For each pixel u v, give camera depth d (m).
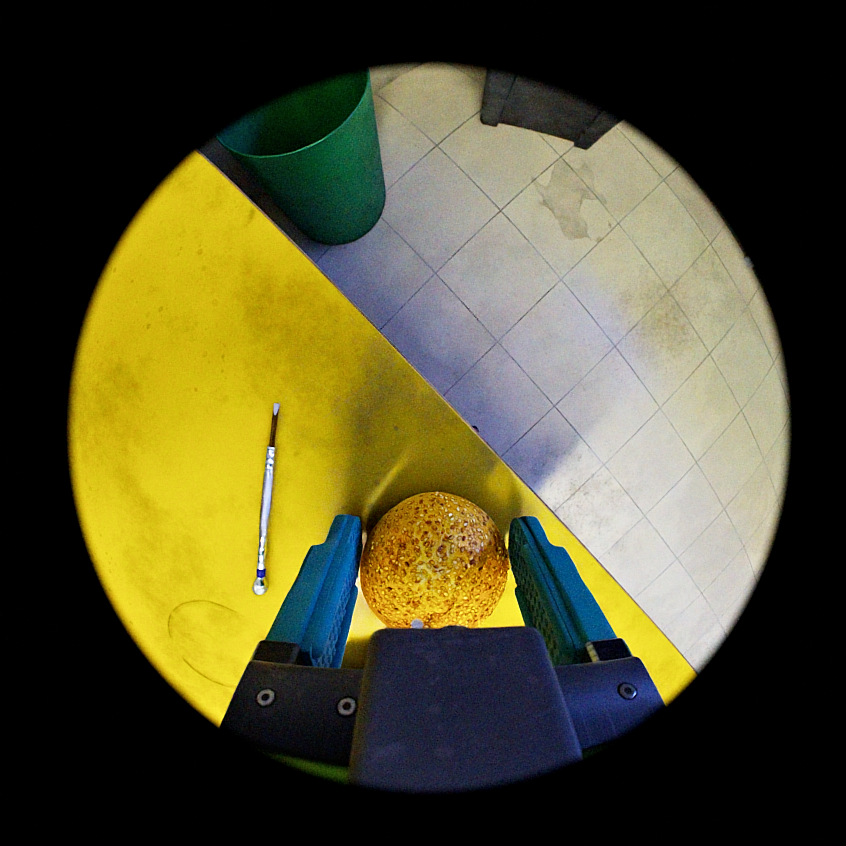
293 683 0.062
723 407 0.928
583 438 0.927
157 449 0.150
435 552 0.128
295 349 0.145
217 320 0.141
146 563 0.161
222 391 0.147
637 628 0.180
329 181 0.524
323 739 0.051
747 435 0.950
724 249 0.839
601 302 0.861
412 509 0.139
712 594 1.060
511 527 0.149
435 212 0.806
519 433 0.917
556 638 0.088
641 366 0.896
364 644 0.174
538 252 0.832
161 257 0.134
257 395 0.148
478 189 0.798
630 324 0.874
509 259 0.833
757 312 0.877
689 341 0.888
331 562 0.114
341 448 0.153
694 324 0.879
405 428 0.153
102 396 0.144
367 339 0.145
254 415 0.149
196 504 0.156
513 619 0.174
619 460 0.943
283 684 0.061
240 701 0.056
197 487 0.154
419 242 0.818
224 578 0.164
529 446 0.925
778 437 0.959
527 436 0.919
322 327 0.144
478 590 0.131
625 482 0.957
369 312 0.845
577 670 0.065
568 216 0.817
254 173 0.483
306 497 0.157
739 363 0.905
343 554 0.118
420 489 0.159
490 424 0.909
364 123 0.459
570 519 0.971
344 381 0.148
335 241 0.783
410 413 0.152
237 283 0.138
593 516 0.972
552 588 0.103
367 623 0.171
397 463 0.156
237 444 0.151
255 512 0.158
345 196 0.595
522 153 0.783
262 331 0.143
